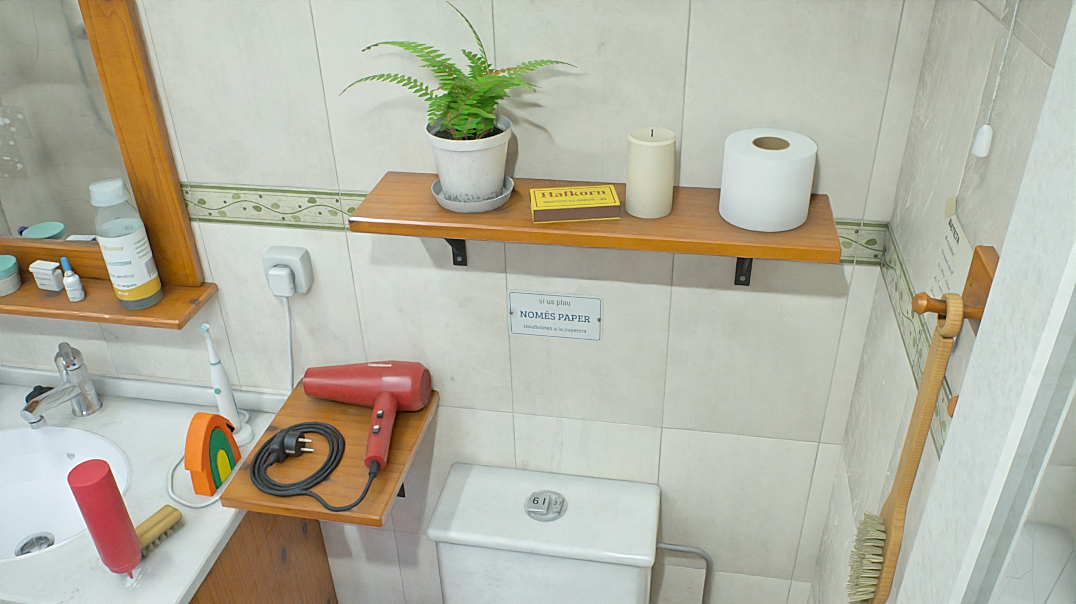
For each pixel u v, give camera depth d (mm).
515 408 1442
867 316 1231
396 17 1126
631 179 1078
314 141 1245
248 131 1256
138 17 1192
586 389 1393
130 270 1304
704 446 1411
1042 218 280
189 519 1317
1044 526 278
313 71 1188
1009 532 307
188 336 1492
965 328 804
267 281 1353
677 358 1329
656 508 1418
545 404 1425
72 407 1562
